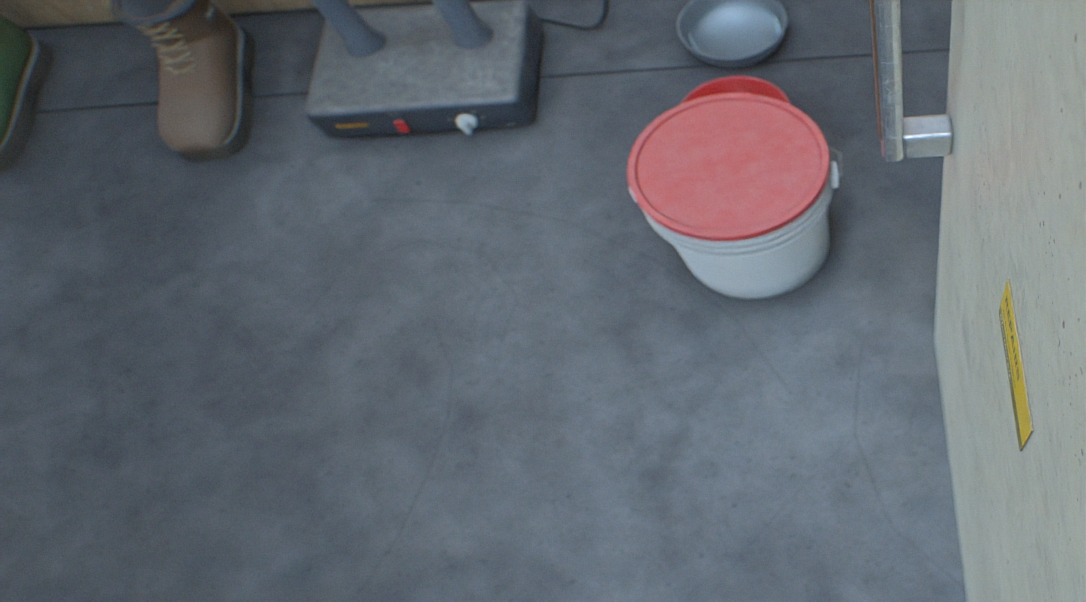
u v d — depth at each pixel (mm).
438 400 1362
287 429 1348
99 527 1292
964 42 606
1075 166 322
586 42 1652
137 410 1367
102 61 1661
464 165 1543
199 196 1530
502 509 1289
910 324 1396
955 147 732
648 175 1238
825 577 1238
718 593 1233
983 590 873
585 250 1467
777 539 1262
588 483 1302
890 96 673
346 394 1370
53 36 1690
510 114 1526
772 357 1379
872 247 1456
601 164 1537
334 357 1397
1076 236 331
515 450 1326
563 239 1476
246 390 1377
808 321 1403
